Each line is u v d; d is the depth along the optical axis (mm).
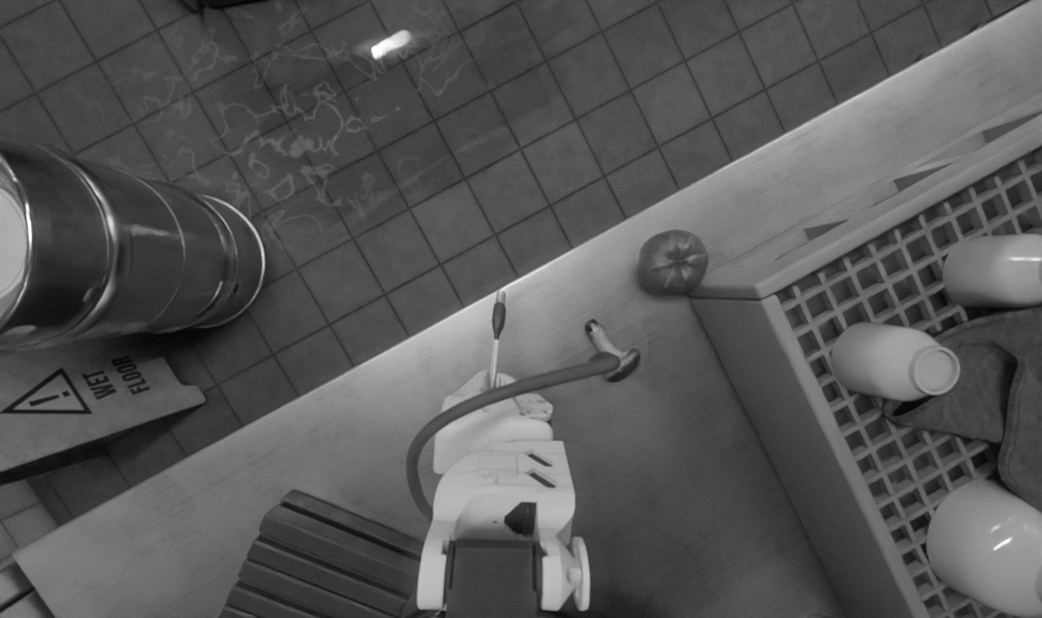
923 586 377
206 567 344
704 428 361
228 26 1132
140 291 794
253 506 343
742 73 1221
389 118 1171
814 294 347
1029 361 357
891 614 300
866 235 254
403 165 1181
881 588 295
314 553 314
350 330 1203
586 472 357
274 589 307
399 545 336
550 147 1203
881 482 366
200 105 1140
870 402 369
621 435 357
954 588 362
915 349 299
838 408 354
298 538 306
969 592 347
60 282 641
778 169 350
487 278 1216
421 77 1169
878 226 254
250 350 1190
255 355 1192
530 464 185
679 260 308
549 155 1204
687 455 362
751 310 269
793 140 349
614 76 1200
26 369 878
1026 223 366
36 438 844
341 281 1192
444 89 1175
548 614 320
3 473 898
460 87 1177
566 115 1199
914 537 367
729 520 368
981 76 355
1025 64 357
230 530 343
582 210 1220
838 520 303
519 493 168
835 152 352
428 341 342
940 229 362
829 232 278
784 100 1234
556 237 1220
